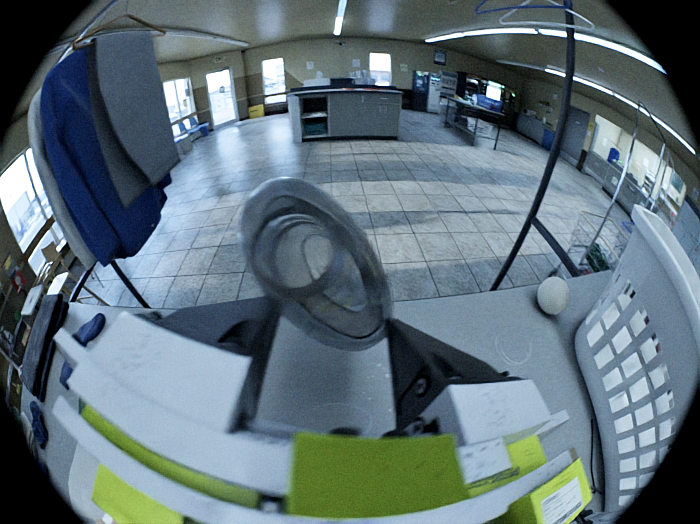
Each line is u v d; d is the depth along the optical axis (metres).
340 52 5.475
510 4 0.899
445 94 6.450
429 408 0.063
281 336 0.331
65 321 0.283
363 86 3.488
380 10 2.413
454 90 6.238
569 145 4.702
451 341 0.320
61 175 0.189
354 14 2.727
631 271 0.144
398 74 6.106
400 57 5.629
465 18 1.988
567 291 0.290
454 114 4.537
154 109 0.396
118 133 0.290
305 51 5.337
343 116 3.438
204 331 0.058
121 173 0.364
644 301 0.114
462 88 5.869
